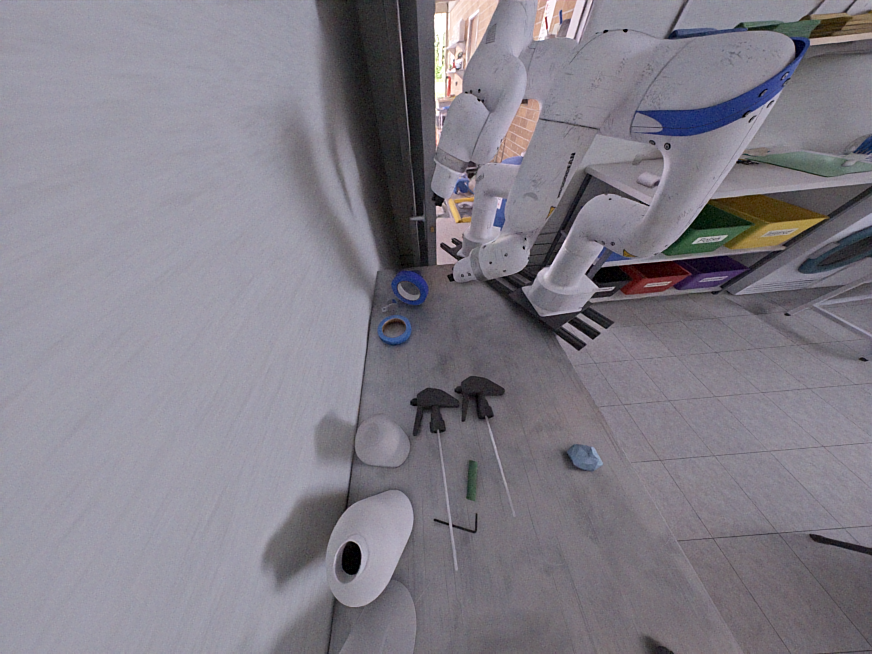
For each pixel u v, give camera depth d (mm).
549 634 267
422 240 1151
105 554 102
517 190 304
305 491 257
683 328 1557
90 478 99
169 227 140
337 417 361
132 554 110
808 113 1252
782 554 848
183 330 143
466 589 295
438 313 636
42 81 96
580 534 321
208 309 161
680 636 260
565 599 283
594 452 361
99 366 105
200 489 144
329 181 421
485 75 356
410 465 393
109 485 105
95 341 105
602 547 311
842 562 825
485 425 428
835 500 934
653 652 254
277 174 259
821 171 1079
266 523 196
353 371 458
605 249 1374
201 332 154
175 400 135
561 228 1713
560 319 556
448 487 369
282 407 231
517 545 318
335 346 379
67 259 98
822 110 1245
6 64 88
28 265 88
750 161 1221
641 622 268
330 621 285
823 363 1322
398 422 444
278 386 228
